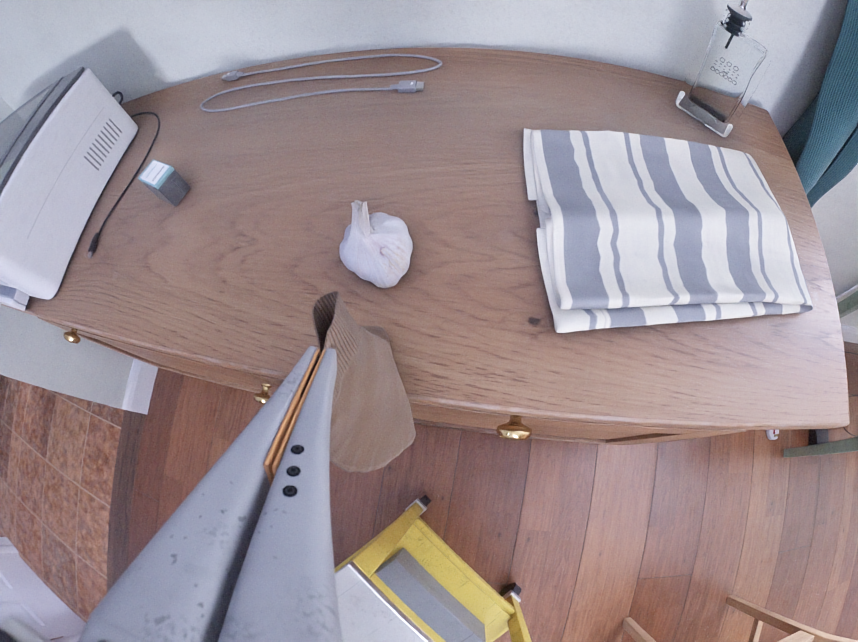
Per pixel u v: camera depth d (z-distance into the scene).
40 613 0.698
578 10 0.335
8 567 0.807
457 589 0.694
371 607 0.340
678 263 0.274
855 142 0.258
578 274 0.281
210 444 1.088
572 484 0.936
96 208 0.410
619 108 0.351
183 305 0.328
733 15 0.209
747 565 0.739
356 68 0.418
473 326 0.288
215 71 0.487
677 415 0.244
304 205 0.347
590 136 0.318
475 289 0.298
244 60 0.469
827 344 0.235
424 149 0.353
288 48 0.449
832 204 0.438
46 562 0.954
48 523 1.023
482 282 0.299
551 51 0.404
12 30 0.275
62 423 1.180
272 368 0.295
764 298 0.243
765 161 0.311
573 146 0.321
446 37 0.415
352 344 0.176
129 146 0.448
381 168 0.350
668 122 0.339
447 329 0.289
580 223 0.281
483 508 0.946
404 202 0.333
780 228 0.254
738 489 0.837
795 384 0.232
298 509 0.076
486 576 0.878
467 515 0.945
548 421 0.439
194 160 0.400
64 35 0.341
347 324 0.175
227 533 0.068
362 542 0.947
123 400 1.047
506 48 0.416
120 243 0.374
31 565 0.945
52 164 0.315
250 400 1.123
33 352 0.686
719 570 0.759
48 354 0.740
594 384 0.262
